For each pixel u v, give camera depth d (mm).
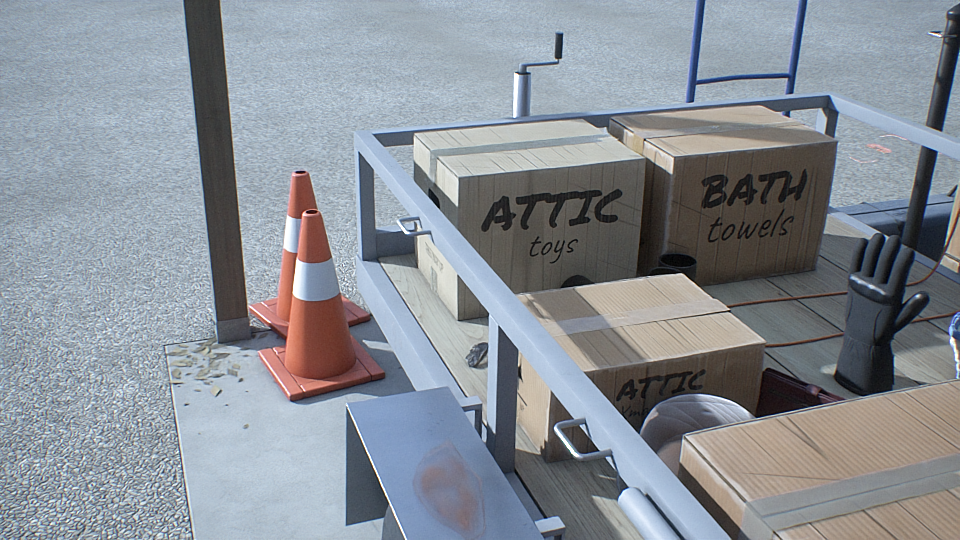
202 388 2653
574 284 2042
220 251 2773
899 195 4127
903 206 3430
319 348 2644
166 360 2794
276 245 3543
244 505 2207
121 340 2889
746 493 1030
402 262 2316
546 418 1572
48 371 2722
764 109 2410
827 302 2159
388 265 2300
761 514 999
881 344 1777
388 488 1376
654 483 1062
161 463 2346
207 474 2309
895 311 1743
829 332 2032
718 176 2116
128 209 3840
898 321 1745
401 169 1994
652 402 1615
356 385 2680
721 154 2096
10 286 3204
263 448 2407
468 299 2036
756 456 1091
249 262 3405
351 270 3359
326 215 3817
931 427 1150
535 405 1612
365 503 1717
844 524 988
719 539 981
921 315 2110
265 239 3592
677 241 2149
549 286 2090
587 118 2385
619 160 2029
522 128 2229
